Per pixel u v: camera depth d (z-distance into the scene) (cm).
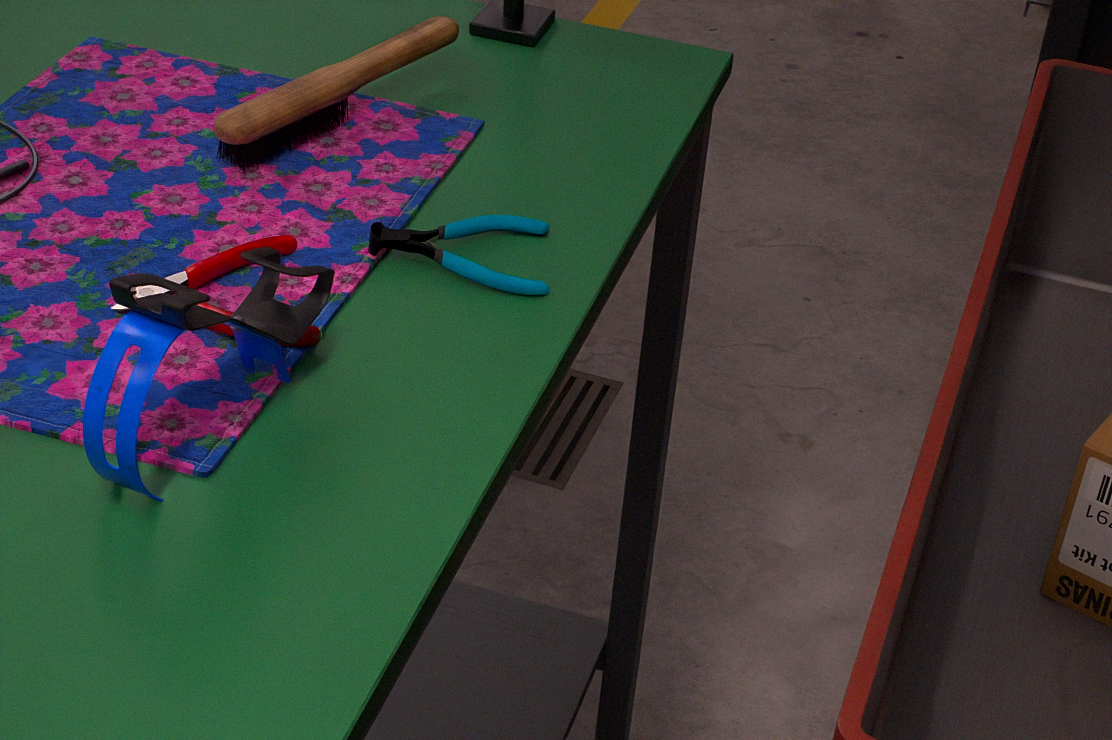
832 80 364.3
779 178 329.6
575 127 145.3
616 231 132.6
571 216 133.8
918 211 323.4
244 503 104.7
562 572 238.3
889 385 278.6
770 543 246.1
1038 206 166.8
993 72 372.9
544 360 118.5
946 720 122.0
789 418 269.8
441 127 142.8
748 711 220.2
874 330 290.9
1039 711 123.4
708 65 156.3
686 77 154.1
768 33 380.5
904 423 270.8
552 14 160.0
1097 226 166.0
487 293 124.6
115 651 94.3
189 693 92.3
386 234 126.6
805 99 356.5
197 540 101.8
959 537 137.8
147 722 90.5
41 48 149.8
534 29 156.9
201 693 92.3
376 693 94.1
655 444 179.1
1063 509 141.6
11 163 133.4
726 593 237.2
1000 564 135.6
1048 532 139.1
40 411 109.6
